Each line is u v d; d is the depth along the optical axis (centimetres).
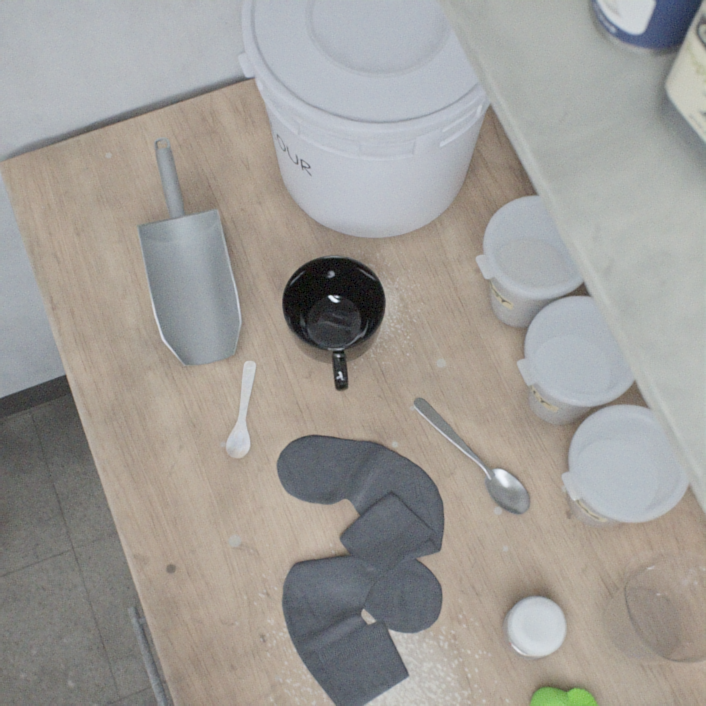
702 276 69.3
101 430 125.9
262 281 132.8
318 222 135.7
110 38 130.7
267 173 138.2
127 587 206.7
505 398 127.6
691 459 65.1
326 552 121.1
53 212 136.0
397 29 113.2
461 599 119.3
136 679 200.8
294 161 124.3
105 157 138.8
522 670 116.7
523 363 129.2
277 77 111.0
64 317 131.0
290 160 125.3
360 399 127.5
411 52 112.2
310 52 112.1
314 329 129.5
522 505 122.6
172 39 135.1
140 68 137.8
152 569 120.3
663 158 72.4
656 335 67.8
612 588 119.8
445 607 119.0
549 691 113.3
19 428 217.7
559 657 117.2
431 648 117.4
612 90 74.2
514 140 74.1
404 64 111.7
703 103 67.5
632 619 118.7
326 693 115.6
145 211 136.1
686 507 123.1
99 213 136.0
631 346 67.6
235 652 117.2
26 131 140.3
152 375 128.4
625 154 72.4
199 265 133.1
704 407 66.2
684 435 65.5
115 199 136.7
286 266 133.5
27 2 120.3
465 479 124.1
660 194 71.4
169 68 140.0
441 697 115.6
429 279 133.0
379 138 109.5
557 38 75.7
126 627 204.1
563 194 71.3
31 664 201.6
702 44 64.7
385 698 115.6
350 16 113.8
